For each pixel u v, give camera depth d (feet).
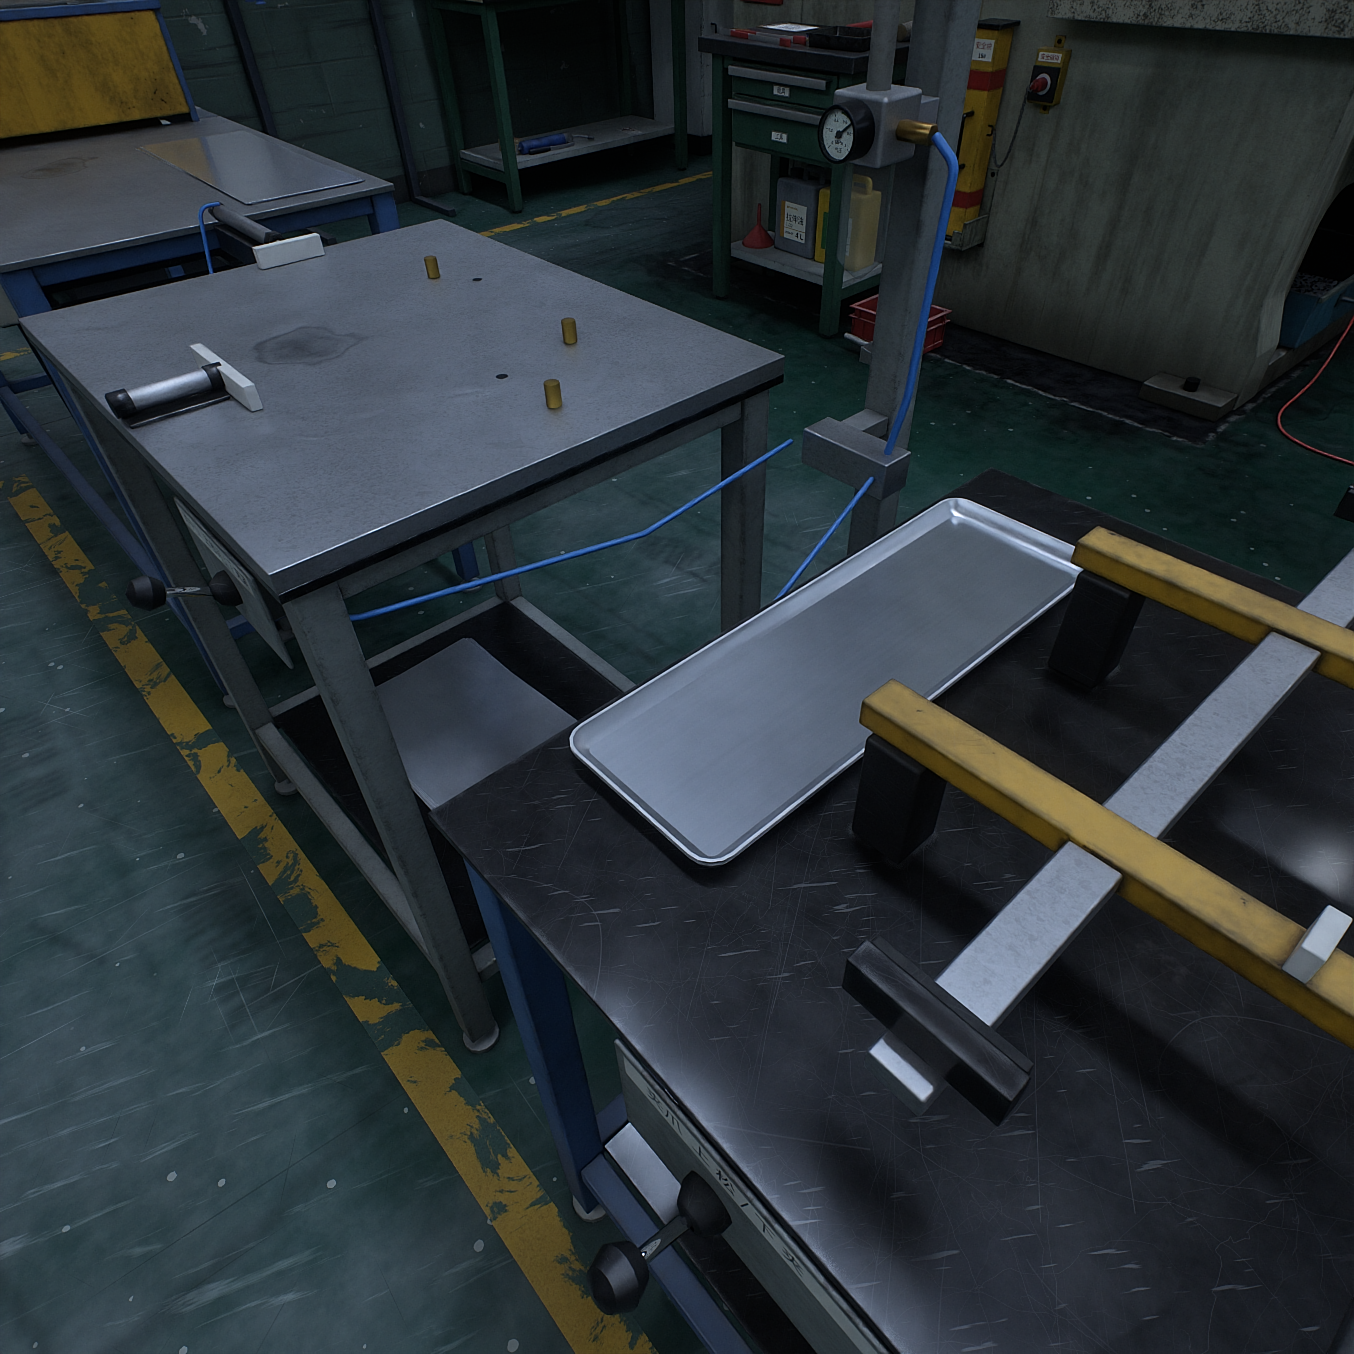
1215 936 1.350
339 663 2.557
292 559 2.287
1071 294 9.378
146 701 6.034
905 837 1.807
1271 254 7.941
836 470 3.008
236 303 3.644
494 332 3.376
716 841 1.904
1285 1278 1.330
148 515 4.071
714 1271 3.024
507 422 2.828
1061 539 2.747
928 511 2.776
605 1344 3.371
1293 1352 1.267
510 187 14.027
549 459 2.666
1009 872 1.854
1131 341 9.151
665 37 16.030
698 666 2.302
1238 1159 1.447
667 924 1.780
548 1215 3.688
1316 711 2.179
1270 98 7.461
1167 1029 1.604
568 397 2.952
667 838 1.881
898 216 2.759
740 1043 1.599
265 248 3.904
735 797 1.993
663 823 1.935
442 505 2.488
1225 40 7.504
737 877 1.859
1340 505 2.125
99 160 5.449
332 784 4.664
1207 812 1.959
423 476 2.587
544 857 1.908
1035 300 9.692
